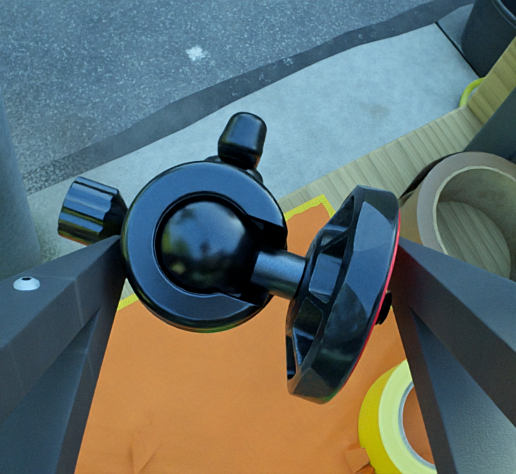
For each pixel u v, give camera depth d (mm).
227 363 408
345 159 1531
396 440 370
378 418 373
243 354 411
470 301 104
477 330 99
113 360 395
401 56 1670
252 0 1647
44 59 1486
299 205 453
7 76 1454
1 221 1022
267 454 393
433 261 125
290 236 443
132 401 389
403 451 369
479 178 445
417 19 1726
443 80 1668
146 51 1539
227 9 1623
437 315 116
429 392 121
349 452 395
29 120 1426
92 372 127
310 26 1649
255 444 393
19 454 108
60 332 108
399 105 1613
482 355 97
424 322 123
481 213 478
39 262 1316
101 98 1476
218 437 390
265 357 413
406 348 135
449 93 1657
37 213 1358
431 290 118
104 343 134
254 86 1555
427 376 122
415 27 1714
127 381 393
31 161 1394
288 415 403
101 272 130
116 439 378
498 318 97
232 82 1548
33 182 1379
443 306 113
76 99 1464
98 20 1548
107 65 1508
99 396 386
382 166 475
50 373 120
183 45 1562
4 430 111
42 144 1412
